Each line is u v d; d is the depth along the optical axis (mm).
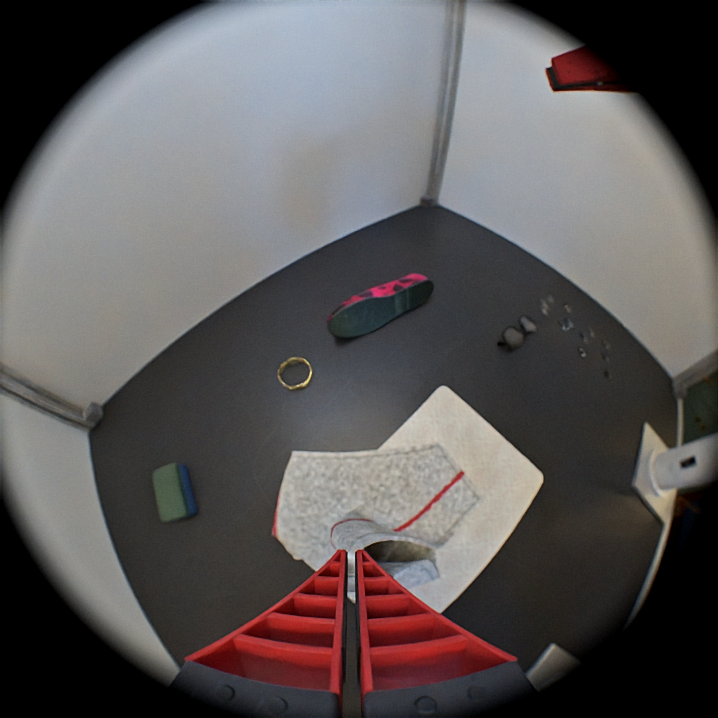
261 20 129
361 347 450
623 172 253
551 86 63
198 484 312
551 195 462
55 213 140
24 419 169
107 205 206
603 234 399
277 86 250
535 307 501
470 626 183
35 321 181
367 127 431
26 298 152
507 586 211
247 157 330
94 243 223
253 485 318
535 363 417
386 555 245
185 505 267
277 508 288
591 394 367
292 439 360
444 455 328
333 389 406
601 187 327
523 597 194
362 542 106
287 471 322
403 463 329
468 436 347
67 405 288
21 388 170
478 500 289
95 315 287
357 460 335
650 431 286
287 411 385
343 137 420
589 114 223
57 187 121
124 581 182
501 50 237
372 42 243
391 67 315
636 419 318
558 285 553
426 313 491
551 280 564
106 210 210
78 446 289
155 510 277
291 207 482
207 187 321
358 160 496
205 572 232
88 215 189
